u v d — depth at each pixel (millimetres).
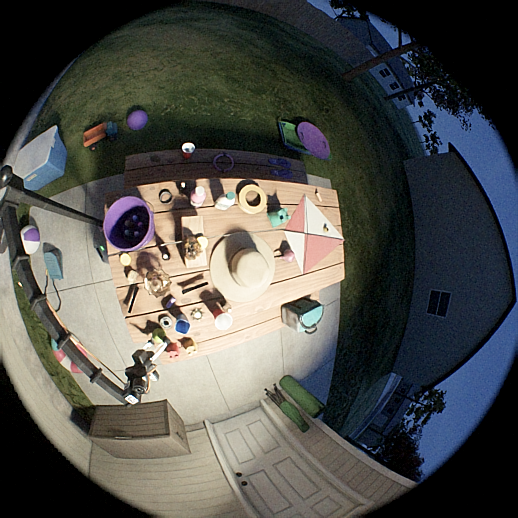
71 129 514
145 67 695
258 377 1816
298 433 1216
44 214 576
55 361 593
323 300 2217
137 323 593
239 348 1662
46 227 614
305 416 1460
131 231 522
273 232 886
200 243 619
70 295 816
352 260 2477
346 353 2793
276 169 1210
